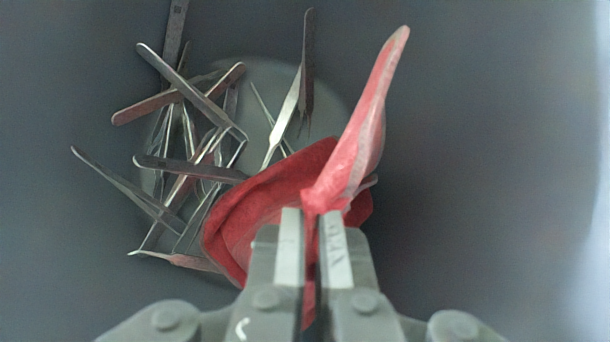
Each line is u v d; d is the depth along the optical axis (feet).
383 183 1.041
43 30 0.750
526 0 0.491
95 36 0.852
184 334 0.240
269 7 0.956
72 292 0.774
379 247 0.932
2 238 0.703
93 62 0.889
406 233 0.842
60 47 0.800
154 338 0.236
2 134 0.738
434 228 0.738
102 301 0.816
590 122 0.427
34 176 0.808
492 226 0.570
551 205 0.468
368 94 0.403
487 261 0.551
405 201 0.900
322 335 0.311
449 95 0.715
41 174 0.826
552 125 0.483
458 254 0.628
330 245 0.337
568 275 0.411
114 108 1.010
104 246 0.936
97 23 0.834
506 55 0.552
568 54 0.452
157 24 0.939
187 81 0.992
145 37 0.951
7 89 0.733
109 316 0.795
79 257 0.850
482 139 0.632
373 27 0.839
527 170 0.522
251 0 0.939
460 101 0.685
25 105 0.777
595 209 0.405
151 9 0.893
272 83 1.167
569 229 0.431
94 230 0.932
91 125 0.957
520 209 0.521
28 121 0.791
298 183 1.109
